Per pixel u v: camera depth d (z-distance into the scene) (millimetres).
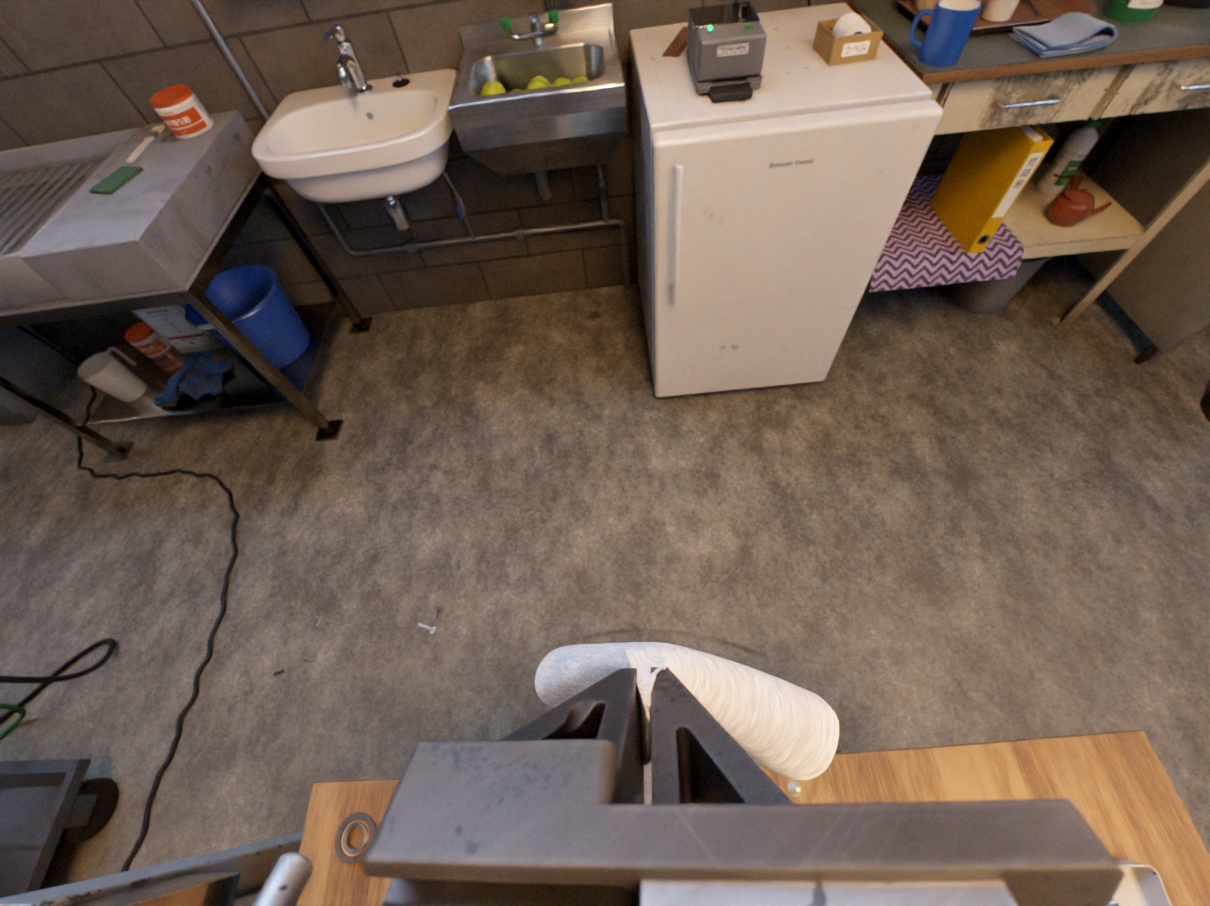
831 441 1544
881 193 1061
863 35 1010
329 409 1828
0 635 1464
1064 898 52
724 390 1634
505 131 1169
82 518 1671
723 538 1409
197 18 1232
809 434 1566
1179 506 1324
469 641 1324
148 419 1897
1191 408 1479
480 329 1979
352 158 1161
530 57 1264
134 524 1636
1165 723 1069
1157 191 1463
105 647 1412
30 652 1425
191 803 1176
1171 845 380
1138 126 1495
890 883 53
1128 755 415
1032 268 1570
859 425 1565
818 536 1384
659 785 88
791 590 1312
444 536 1500
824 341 1453
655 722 100
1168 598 1204
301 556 1511
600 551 1425
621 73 1122
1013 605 1235
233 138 1362
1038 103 1042
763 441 1569
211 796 1181
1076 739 425
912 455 1490
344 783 464
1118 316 1698
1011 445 1474
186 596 1475
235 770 1207
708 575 1356
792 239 1151
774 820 58
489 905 62
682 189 1034
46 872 1123
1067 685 1130
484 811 64
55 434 1905
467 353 1913
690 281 1242
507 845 60
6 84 1319
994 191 1284
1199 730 1055
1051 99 1066
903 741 1106
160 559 1554
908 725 1122
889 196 1068
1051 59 984
